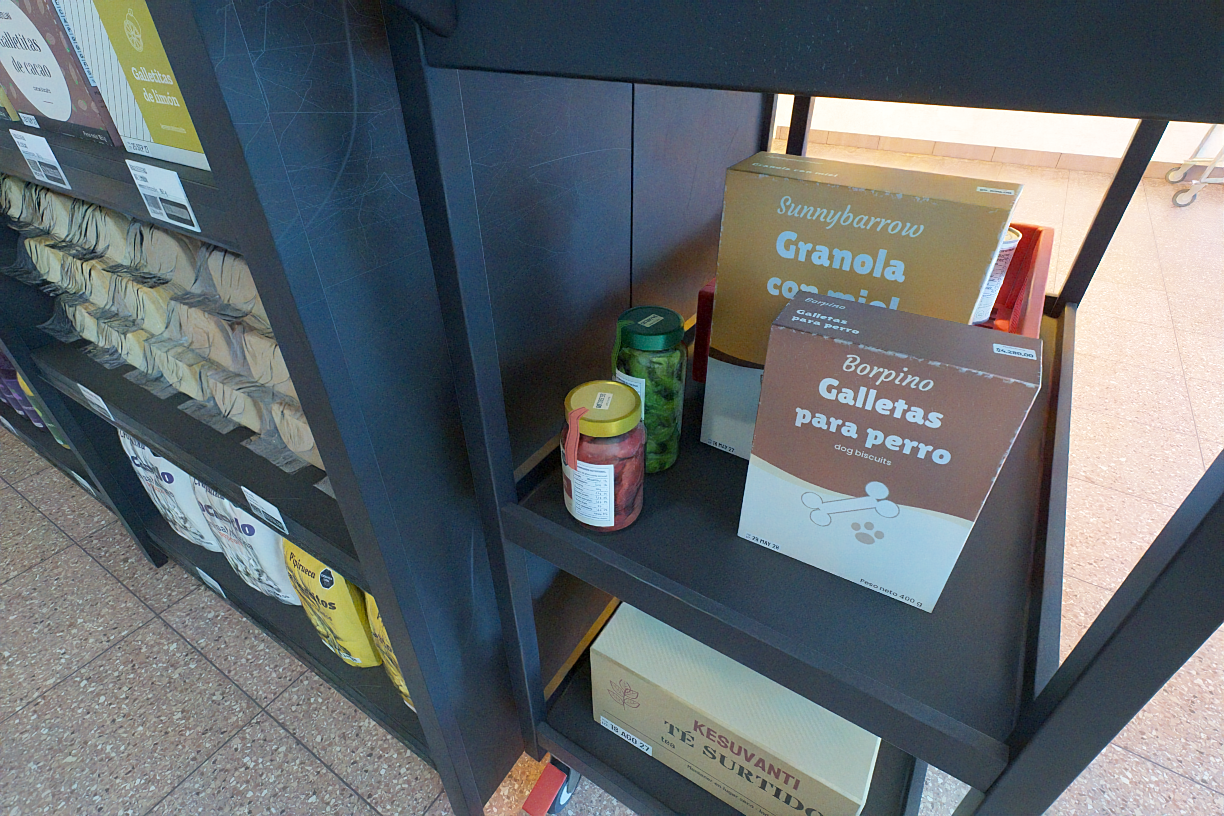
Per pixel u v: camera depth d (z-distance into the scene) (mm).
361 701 851
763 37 225
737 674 632
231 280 552
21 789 842
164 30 289
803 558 483
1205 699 924
